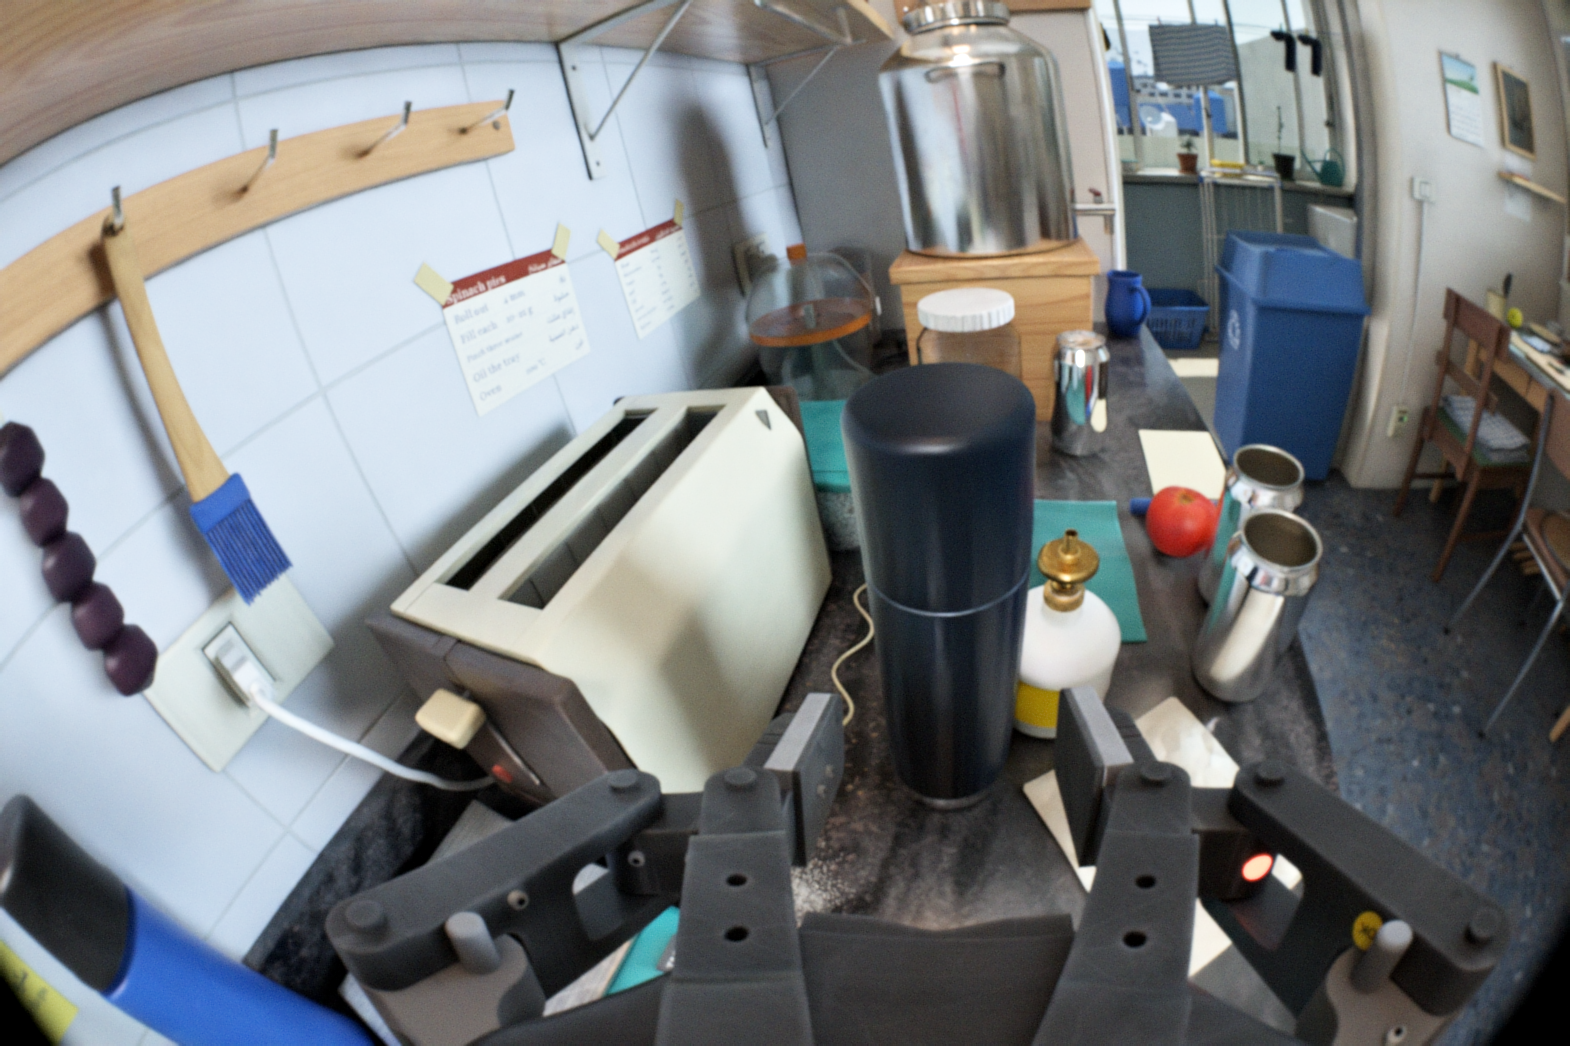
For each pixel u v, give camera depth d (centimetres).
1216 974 14.7
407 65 30.3
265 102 21.1
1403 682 80.0
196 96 16.4
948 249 61.6
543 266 46.2
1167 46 195.8
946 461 17.7
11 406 9.0
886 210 95.5
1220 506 33.1
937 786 27.8
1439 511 114.3
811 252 104.6
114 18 6.1
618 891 7.7
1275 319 138.2
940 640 21.8
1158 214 274.0
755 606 35.2
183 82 14.9
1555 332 55.7
